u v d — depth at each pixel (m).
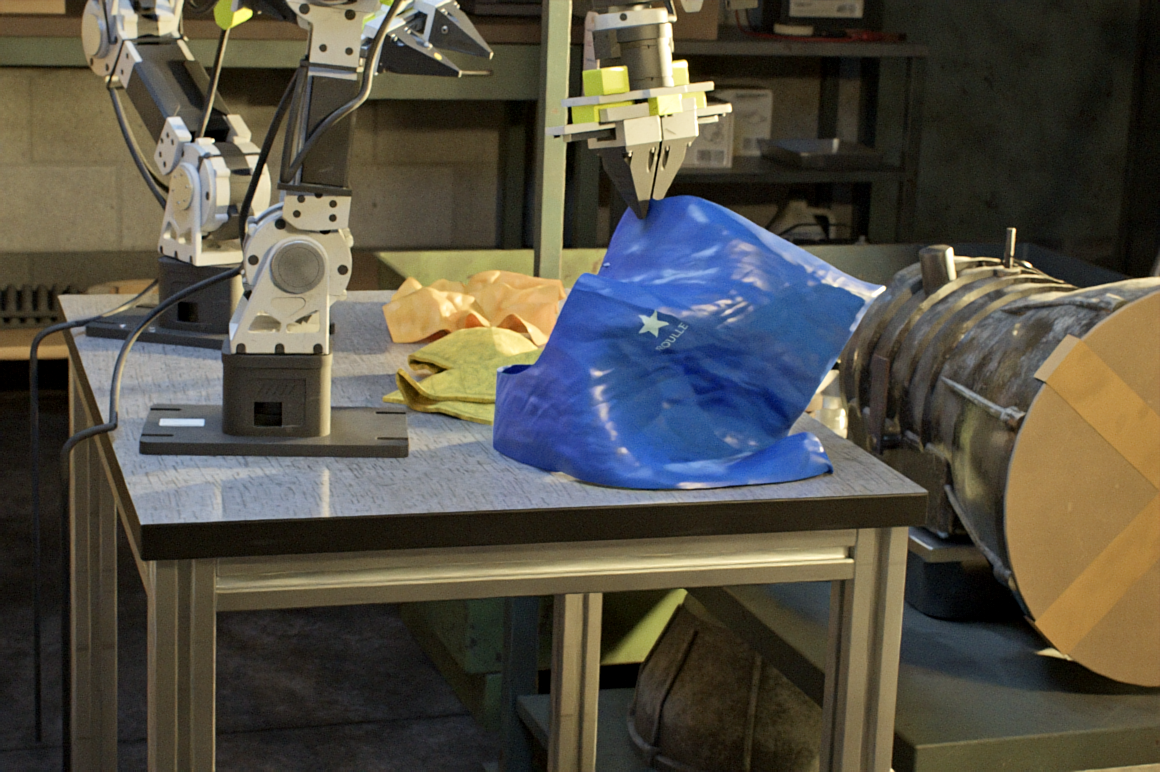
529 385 1.816
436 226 5.704
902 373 2.395
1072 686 2.179
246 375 1.830
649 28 1.825
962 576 2.330
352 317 2.373
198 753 1.691
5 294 5.096
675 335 1.793
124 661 3.651
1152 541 2.110
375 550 1.685
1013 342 2.169
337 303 2.442
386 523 1.681
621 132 1.820
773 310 1.831
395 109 5.607
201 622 1.670
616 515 1.730
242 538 1.654
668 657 3.007
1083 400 2.055
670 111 1.840
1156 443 2.088
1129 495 2.092
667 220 1.851
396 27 2.010
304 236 1.816
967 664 2.227
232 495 1.712
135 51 2.276
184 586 1.671
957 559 2.306
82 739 2.484
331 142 1.804
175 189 2.206
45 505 4.478
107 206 5.447
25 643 3.714
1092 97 6.357
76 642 2.459
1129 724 2.087
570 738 2.643
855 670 1.826
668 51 1.845
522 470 1.813
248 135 2.242
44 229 5.414
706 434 1.864
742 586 2.439
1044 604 2.090
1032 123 6.318
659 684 2.997
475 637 3.373
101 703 2.482
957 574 2.328
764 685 2.909
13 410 5.202
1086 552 2.091
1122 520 2.096
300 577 1.693
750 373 1.850
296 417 1.842
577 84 5.046
